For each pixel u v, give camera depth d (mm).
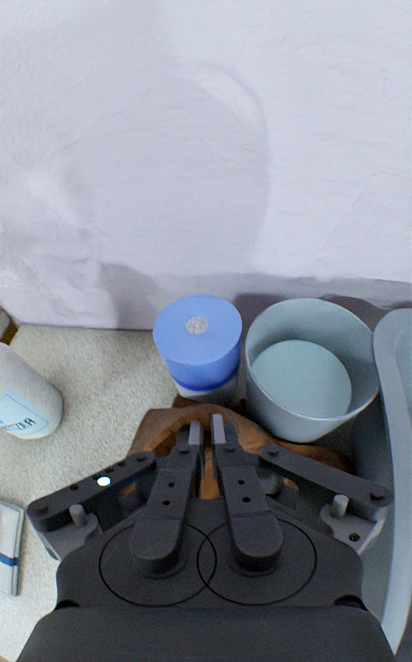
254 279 282
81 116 161
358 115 128
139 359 357
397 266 224
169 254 273
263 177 190
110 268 302
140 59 122
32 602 146
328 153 160
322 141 154
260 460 98
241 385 313
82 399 326
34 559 186
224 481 77
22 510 223
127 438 286
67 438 291
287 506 85
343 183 176
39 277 333
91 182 214
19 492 243
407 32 53
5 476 256
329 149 157
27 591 155
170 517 60
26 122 161
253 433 176
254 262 263
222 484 80
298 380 224
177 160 190
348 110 127
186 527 63
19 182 214
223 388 244
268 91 133
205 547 54
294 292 286
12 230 269
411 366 205
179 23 96
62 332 411
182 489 74
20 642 96
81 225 256
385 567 94
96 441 286
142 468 94
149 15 91
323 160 166
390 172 154
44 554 192
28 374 258
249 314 329
